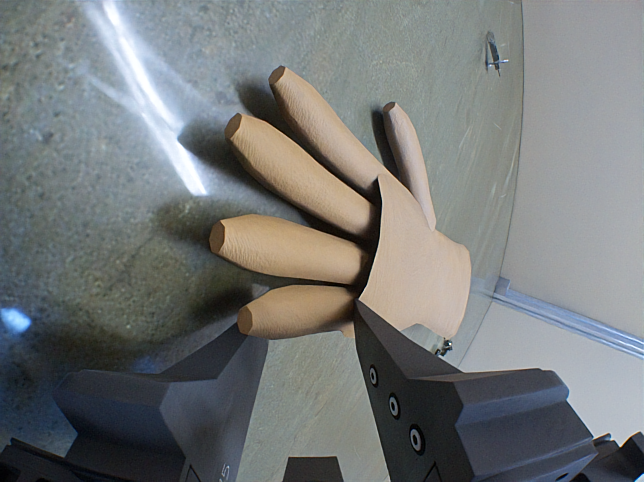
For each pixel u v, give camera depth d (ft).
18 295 0.188
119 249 0.255
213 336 0.373
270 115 0.338
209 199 0.315
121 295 0.268
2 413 0.180
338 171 0.393
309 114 0.301
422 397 0.200
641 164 1.178
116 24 0.183
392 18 0.437
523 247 2.229
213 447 0.208
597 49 1.016
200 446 0.187
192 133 0.276
